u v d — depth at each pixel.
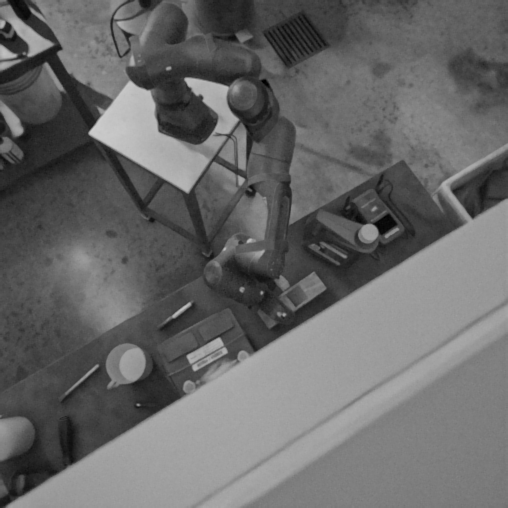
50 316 2.386
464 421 0.240
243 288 1.255
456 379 0.245
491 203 1.836
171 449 0.308
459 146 2.625
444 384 0.244
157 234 2.495
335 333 0.333
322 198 2.547
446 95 2.704
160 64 1.238
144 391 1.433
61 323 2.378
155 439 0.319
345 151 2.616
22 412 1.418
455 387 0.244
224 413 0.315
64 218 2.515
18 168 2.370
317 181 2.571
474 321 0.299
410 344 0.303
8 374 2.316
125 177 1.953
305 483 0.232
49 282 2.430
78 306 2.399
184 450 0.304
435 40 2.795
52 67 1.859
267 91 1.165
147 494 0.289
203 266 2.452
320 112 2.675
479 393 0.243
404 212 1.577
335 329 0.336
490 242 0.347
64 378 1.442
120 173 1.894
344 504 0.230
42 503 0.312
